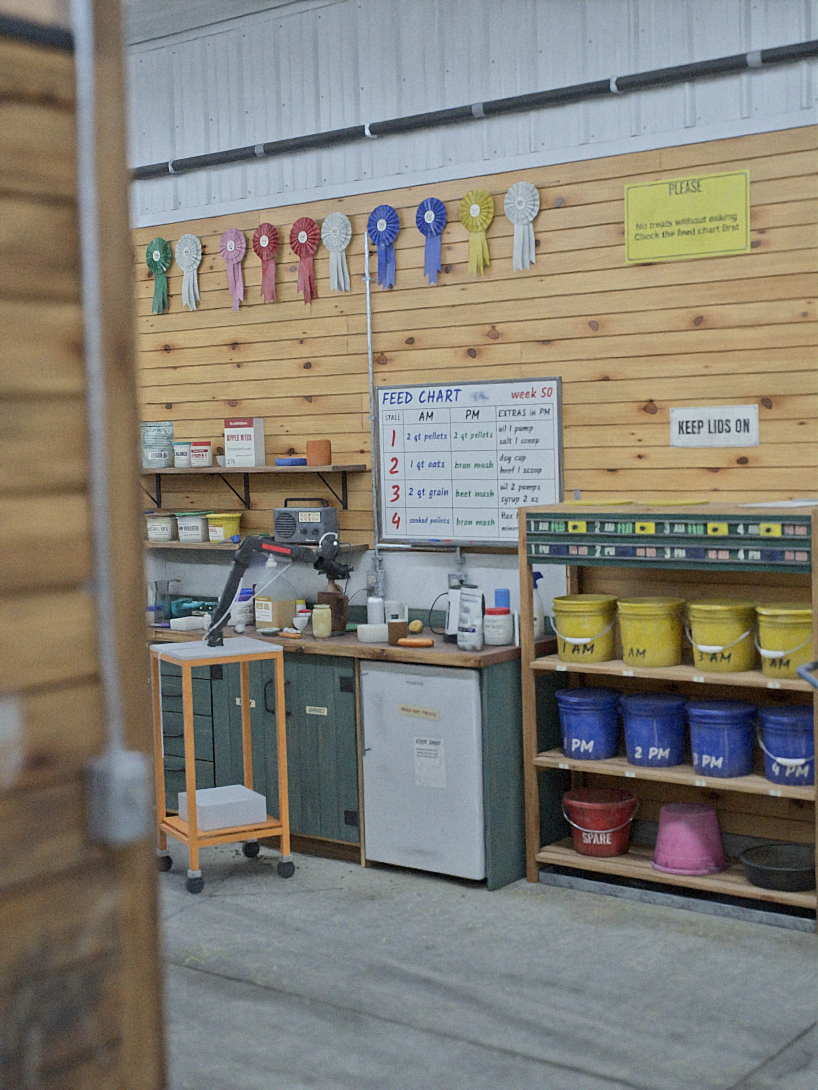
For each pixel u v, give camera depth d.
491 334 6.421
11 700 2.217
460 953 5.210
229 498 7.407
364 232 6.759
